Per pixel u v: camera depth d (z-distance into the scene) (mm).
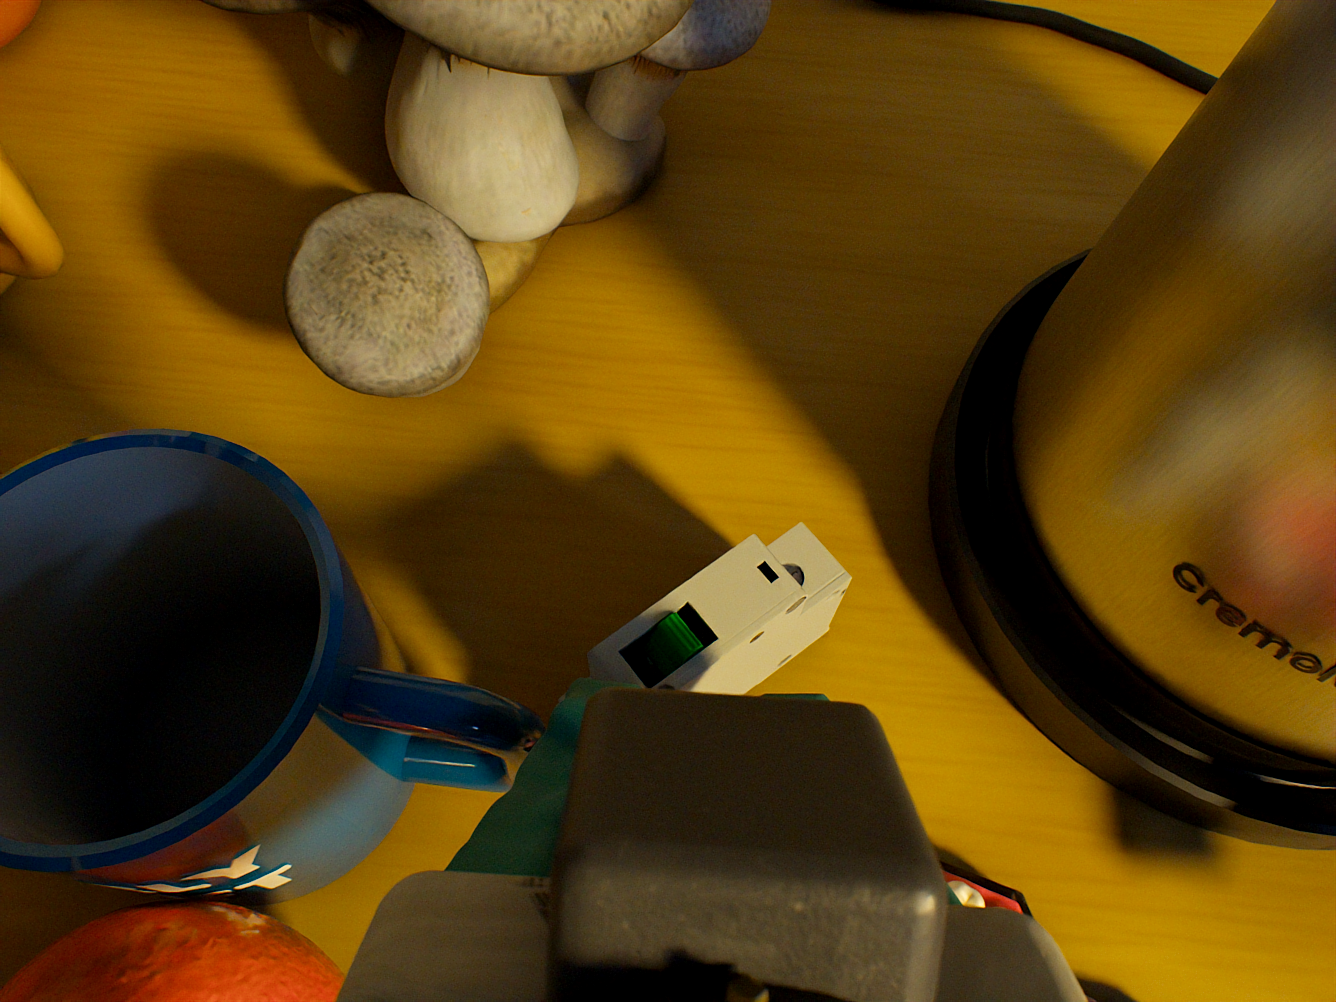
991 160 363
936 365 327
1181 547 216
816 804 95
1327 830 248
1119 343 221
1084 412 235
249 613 281
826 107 372
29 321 329
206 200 351
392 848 264
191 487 220
